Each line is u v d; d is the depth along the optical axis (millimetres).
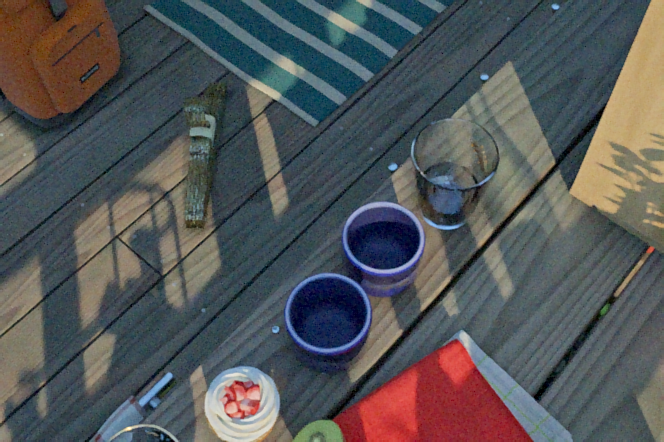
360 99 1999
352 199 1848
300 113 1970
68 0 1755
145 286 1737
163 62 2063
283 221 1819
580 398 759
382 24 2121
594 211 864
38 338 1676
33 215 1830
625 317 801
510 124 924
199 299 1721
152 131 1951
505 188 880
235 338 791
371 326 737
